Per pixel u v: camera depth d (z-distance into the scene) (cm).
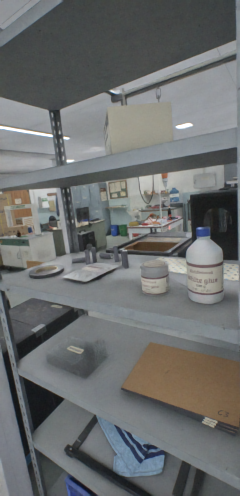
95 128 329.2
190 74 124.4
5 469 97.8
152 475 84.8
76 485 95.6
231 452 57.0
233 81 222.5
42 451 98.8
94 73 80.6
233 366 79.6
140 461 87.9
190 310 53.7
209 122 365.7
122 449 93.1
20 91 87.7
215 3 55.0
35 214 486.9
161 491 80.0
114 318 127.6
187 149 42.7
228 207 95.0
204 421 64.3
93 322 122.0
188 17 58.6
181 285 67.7
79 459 91.1
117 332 111.0
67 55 68.7
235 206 93.5
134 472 85.8
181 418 66.7
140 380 78.0
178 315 52.2
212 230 100.1
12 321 144.1
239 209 40.2
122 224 834.1
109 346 101.5
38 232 493.8
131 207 799.6
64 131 327.1
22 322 141.9
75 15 53.9
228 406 65.7
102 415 72.4
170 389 73.3
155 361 85.8
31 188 94.8
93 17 55.1
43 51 65.7
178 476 83.2
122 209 820.8
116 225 818.1
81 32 59.7
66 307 154.6
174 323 52.0
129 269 86.4
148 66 79.9
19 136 327.2
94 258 97.8
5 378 97.0
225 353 89.9
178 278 73.0
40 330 132.7
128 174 76.0
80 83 86.7
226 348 95.4
